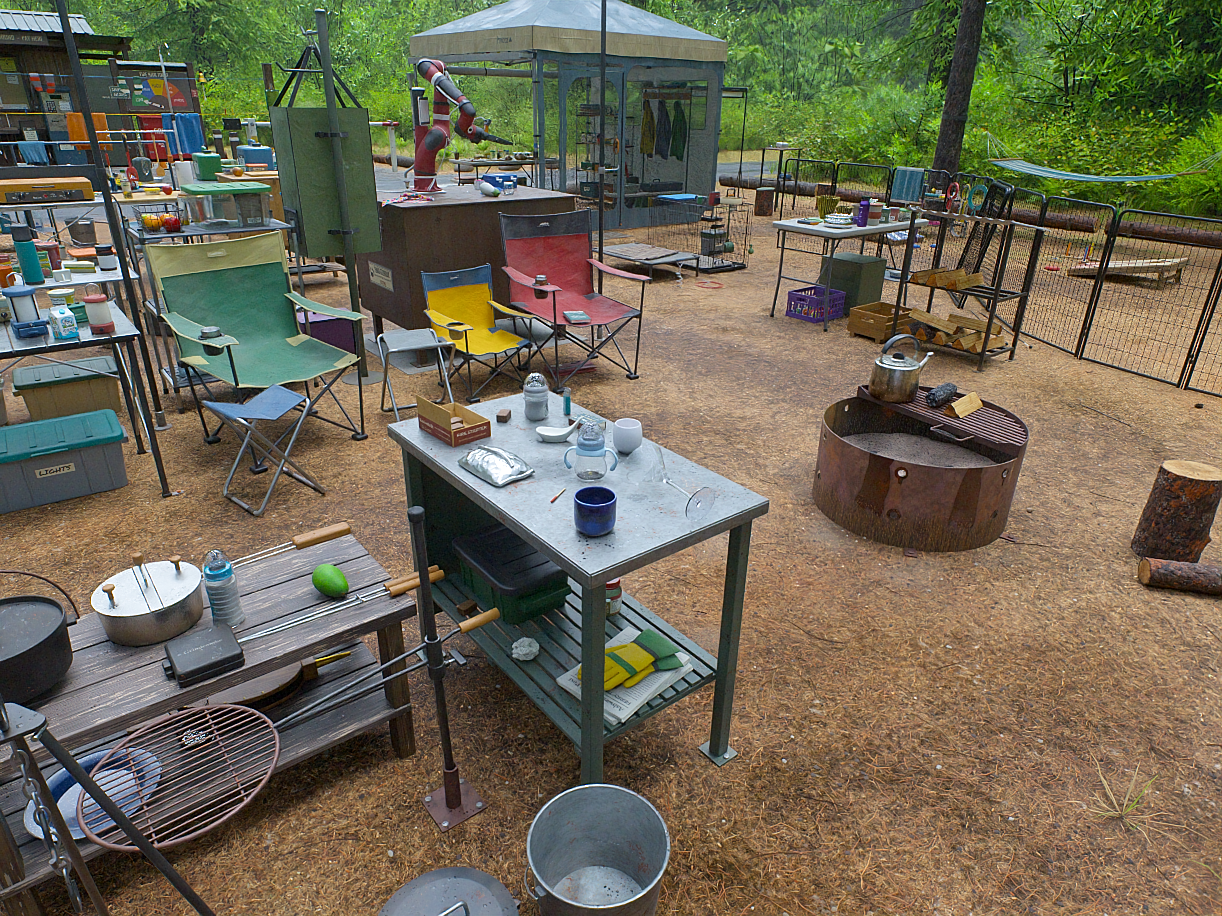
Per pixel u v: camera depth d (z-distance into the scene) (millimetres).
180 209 4083
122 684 1580
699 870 1736
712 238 8320
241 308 3860
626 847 1666
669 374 4876
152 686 1577
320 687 2001
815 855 1776
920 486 2901
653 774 1980
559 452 1935
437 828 1821
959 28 10447
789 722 2157
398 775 1961
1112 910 1669
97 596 1699
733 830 1833
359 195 4355
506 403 2236
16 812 1644
